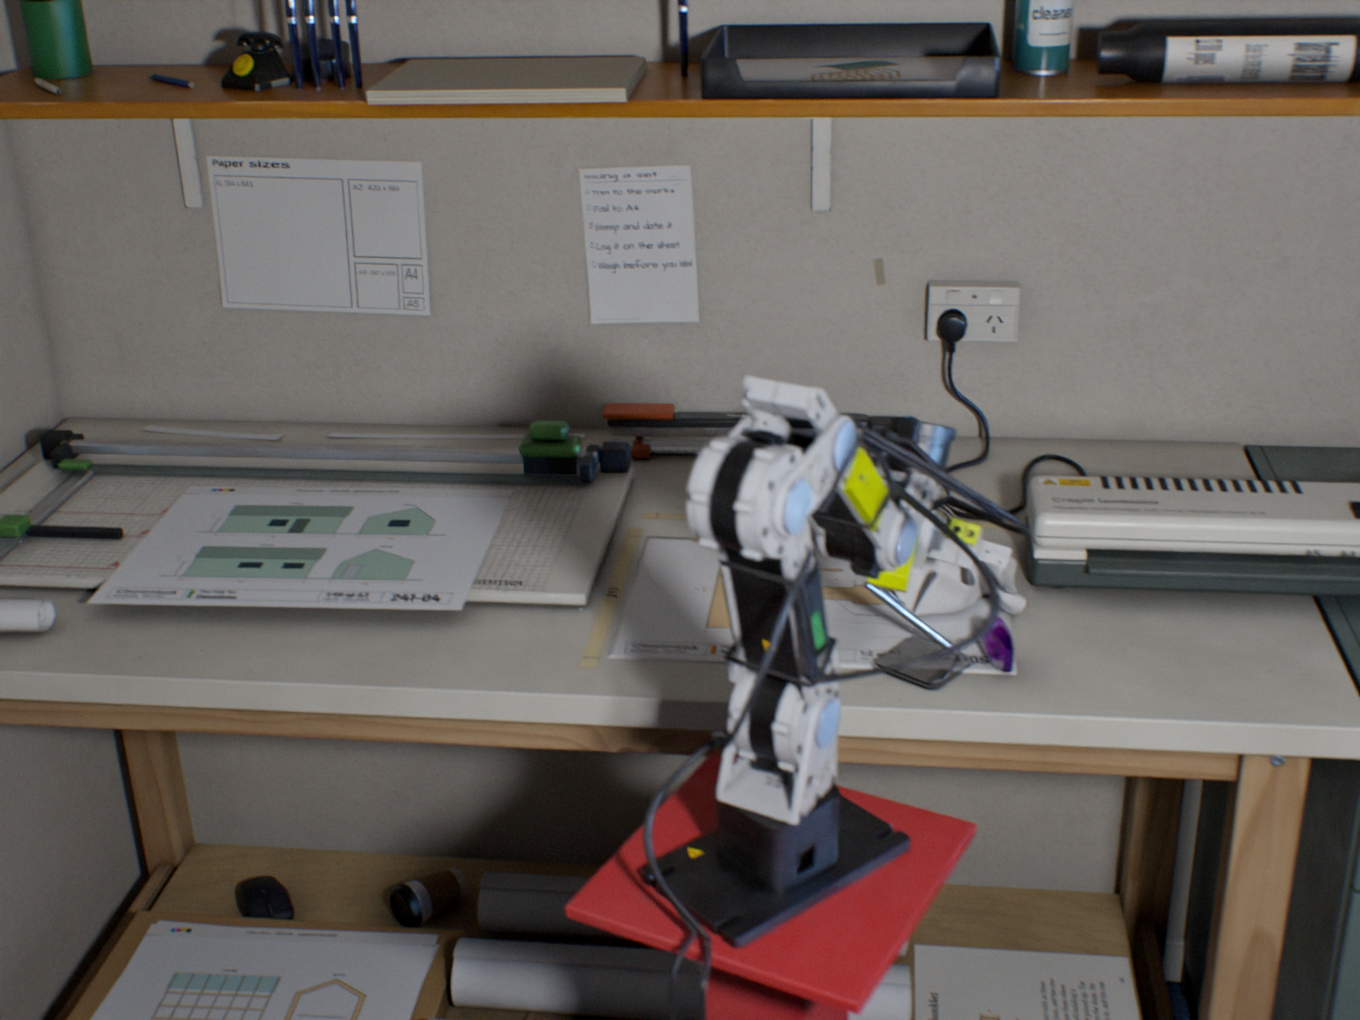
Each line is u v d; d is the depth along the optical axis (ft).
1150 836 7.846
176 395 7.903
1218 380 7.235
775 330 7.395
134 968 7.602
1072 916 7.995
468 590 6.067
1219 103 5.942
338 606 5.982
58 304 7.785
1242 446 7.344
